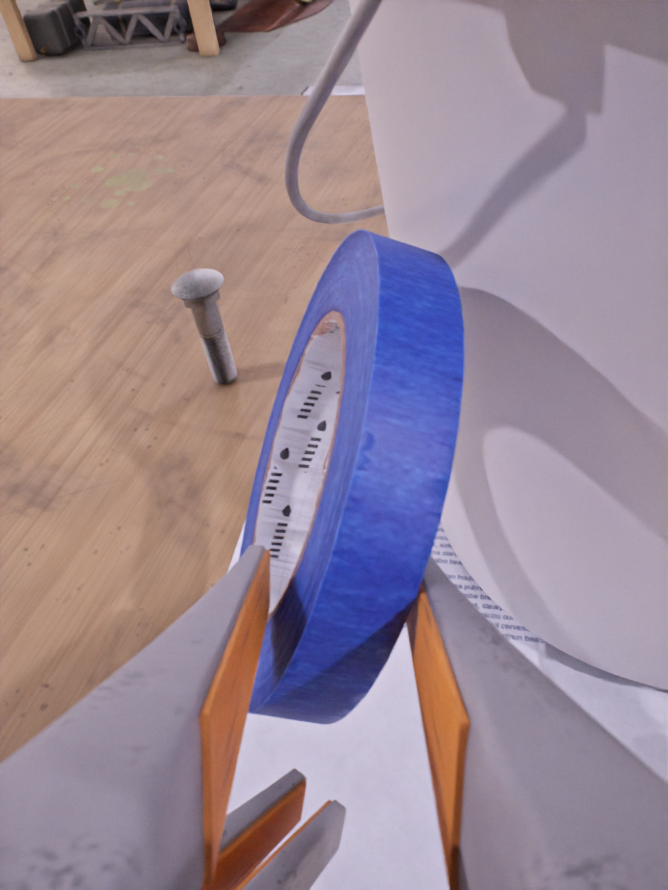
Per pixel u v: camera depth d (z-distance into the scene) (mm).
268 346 480
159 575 361
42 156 757
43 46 3948
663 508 196
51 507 403
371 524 127
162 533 379
